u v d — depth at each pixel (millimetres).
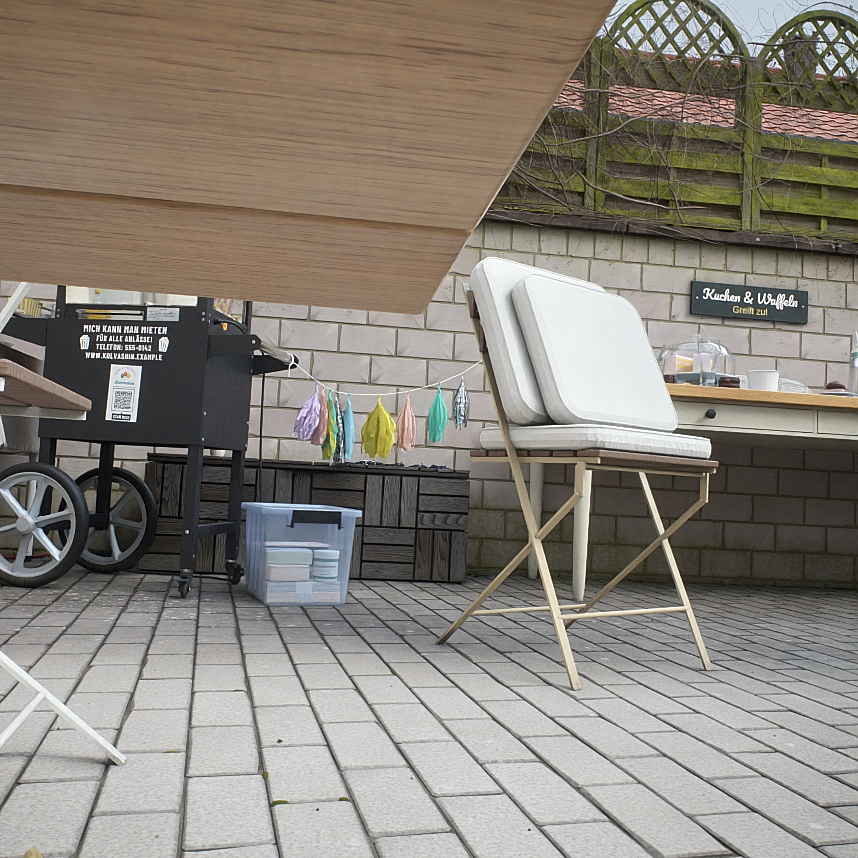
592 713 1347
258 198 220
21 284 1007
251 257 280
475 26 133
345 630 1975
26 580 2371
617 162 3662
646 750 1167
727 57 3749
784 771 1107
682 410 2826
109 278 323
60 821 832
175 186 214
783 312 3656
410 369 3426
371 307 350
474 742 1163
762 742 1239
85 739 1086
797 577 3604
